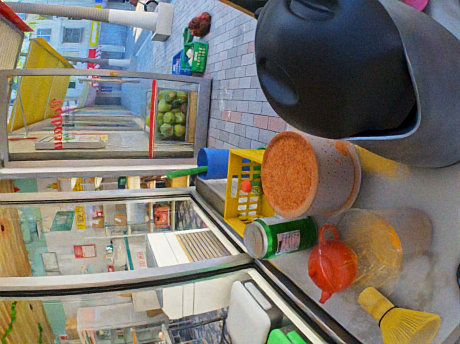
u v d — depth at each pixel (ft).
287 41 0.442
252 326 3.228
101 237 11.748
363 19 0.334
